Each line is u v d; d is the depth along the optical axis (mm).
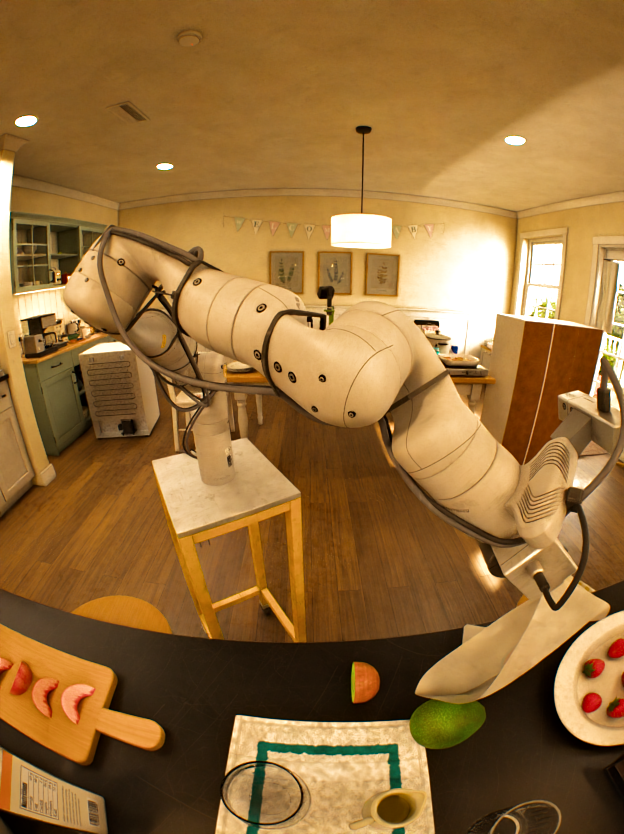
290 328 216
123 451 2663
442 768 235
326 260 4298
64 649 335
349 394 202
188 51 1006
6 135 1108
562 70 892
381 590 1506
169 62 1064
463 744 263
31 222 1979
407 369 235
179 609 1324
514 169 2490
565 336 2094
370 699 340
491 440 238
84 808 89
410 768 240
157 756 228
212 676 358
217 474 799
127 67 999
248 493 787
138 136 1887
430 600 1433
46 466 2094
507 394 2289
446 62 1125
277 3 743
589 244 2865
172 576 1507
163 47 921
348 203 4052
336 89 1521
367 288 4459
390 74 1318
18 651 282
